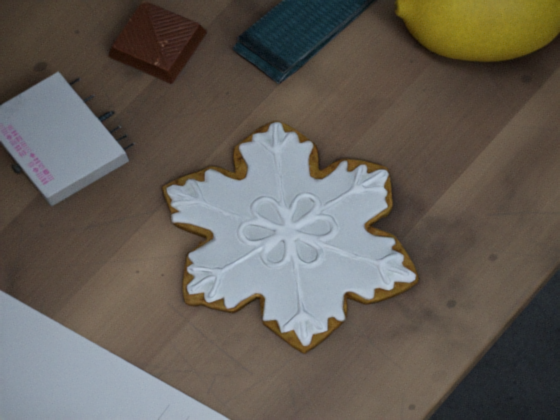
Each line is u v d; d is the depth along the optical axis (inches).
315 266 23.02
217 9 24.89
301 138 23.82
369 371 22.75
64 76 24.51
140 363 22.85
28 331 23.03
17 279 23.33
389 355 22.84
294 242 23.12
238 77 24.46
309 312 22.78
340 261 23.05
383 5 24.87
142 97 24.36
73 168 23.46
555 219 23.55
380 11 24.83
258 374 22.76
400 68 24.47
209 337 22.97
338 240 23.16
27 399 22.66
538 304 59.49
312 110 24.24
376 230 23.27
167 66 24.10
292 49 24.03
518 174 23.81
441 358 22.81
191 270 23.00
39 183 23.38
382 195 23.42
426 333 22.94
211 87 24.40
